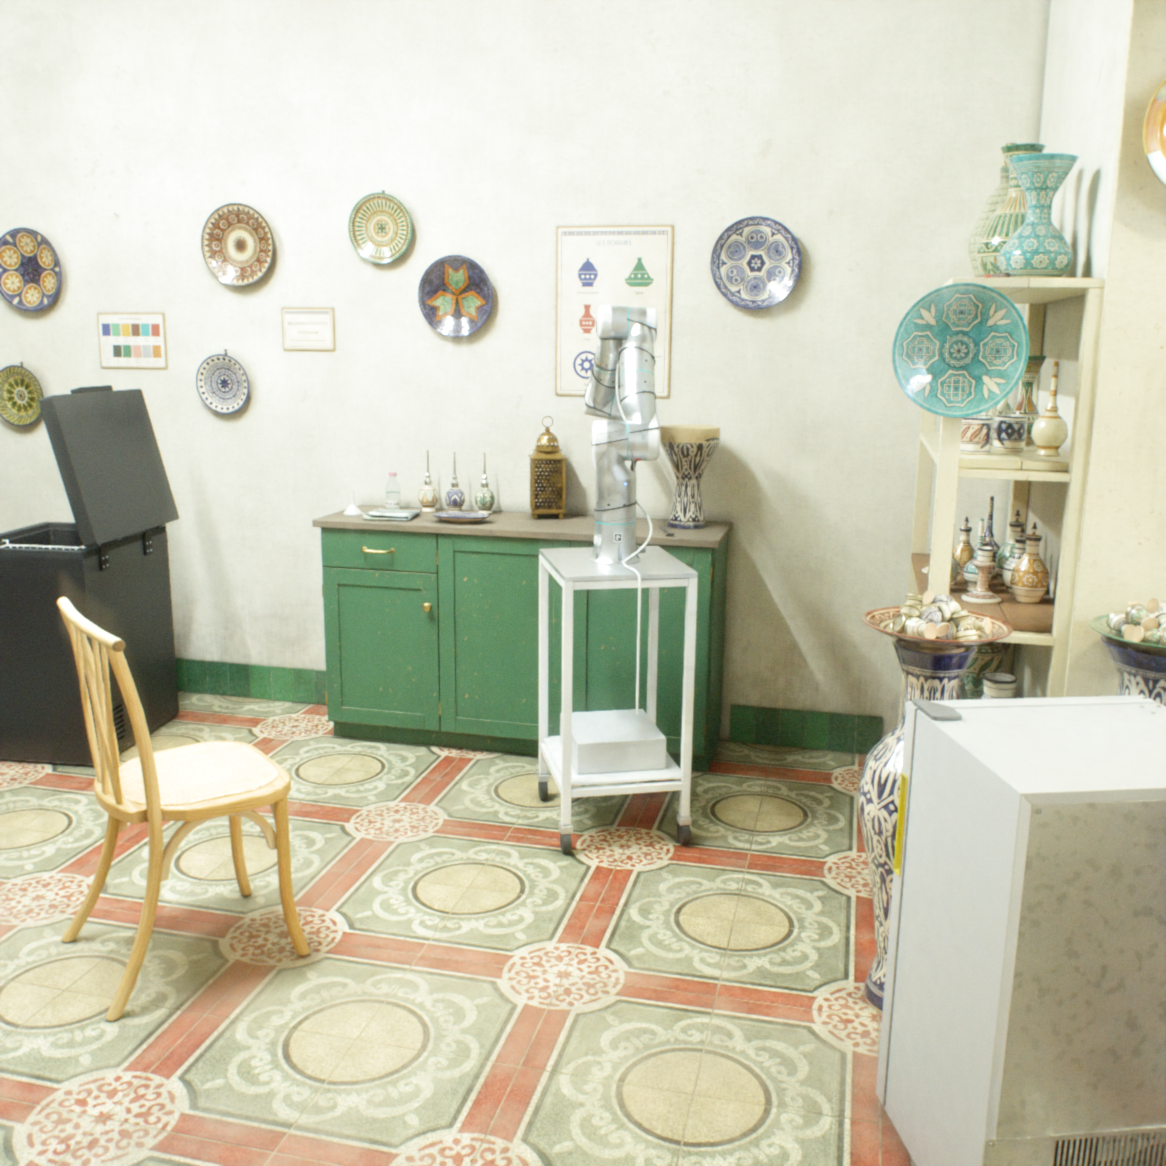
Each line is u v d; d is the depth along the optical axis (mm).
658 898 3163
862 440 4084
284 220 4425
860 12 3803
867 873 3325
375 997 2665
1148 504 2566
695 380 4180
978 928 1843
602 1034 2534
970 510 4045
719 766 4161
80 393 3963
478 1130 2216
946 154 3830
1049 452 2784
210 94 4392
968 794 1877
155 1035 2503
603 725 3612
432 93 4192
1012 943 1753
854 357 4033
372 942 2911
